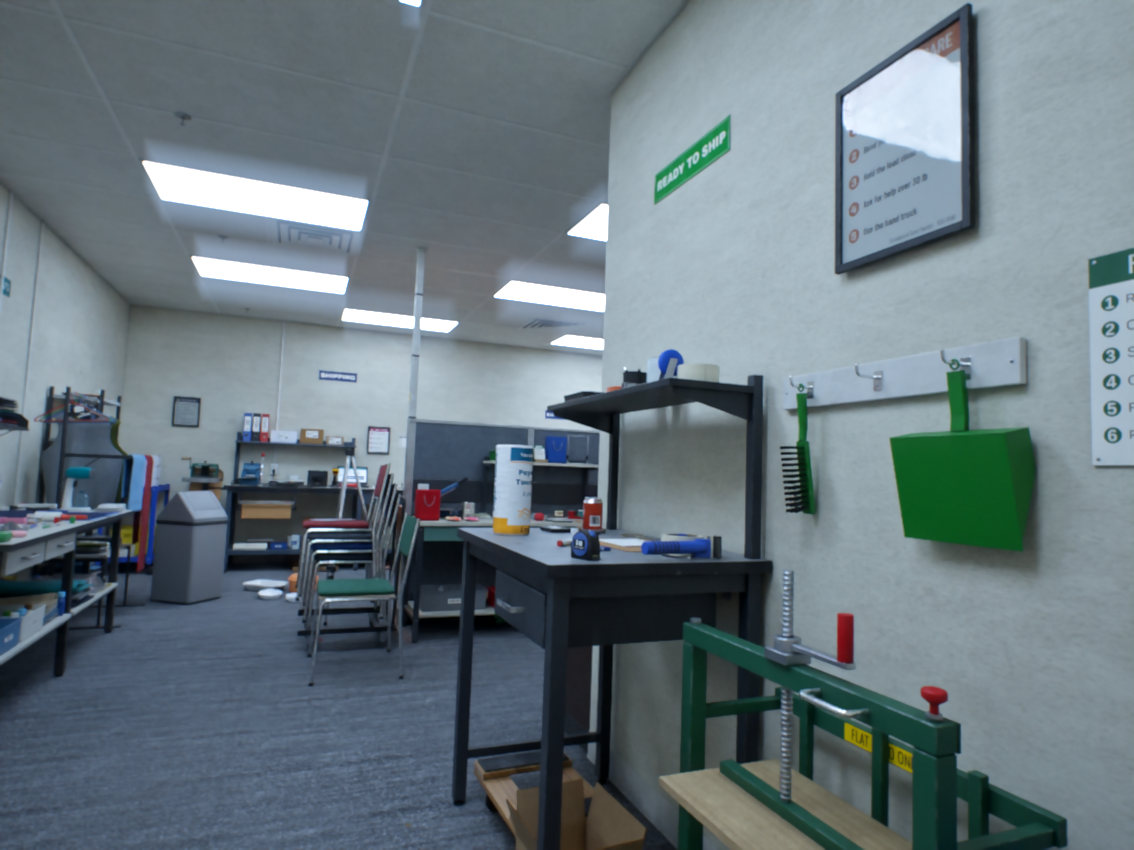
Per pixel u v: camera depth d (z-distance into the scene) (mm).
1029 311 1133
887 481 1385
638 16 2361
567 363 8919
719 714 1478
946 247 1290
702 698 1455
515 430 5115
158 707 2987
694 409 2085
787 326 1704
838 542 1500
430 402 8206
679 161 2261
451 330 7819
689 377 1712
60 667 3345
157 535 5221
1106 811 981
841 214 1520
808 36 1698
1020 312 1147
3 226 4071
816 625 1546
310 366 7709
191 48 2632
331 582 3728
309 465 7648
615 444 2503
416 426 4836
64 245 5093
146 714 2900
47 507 4082
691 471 2079
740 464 1850
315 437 7484
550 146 3327
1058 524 1069
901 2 1427
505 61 2649
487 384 8490
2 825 1990
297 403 7635
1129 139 1008
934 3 1349
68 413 4323
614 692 2470
